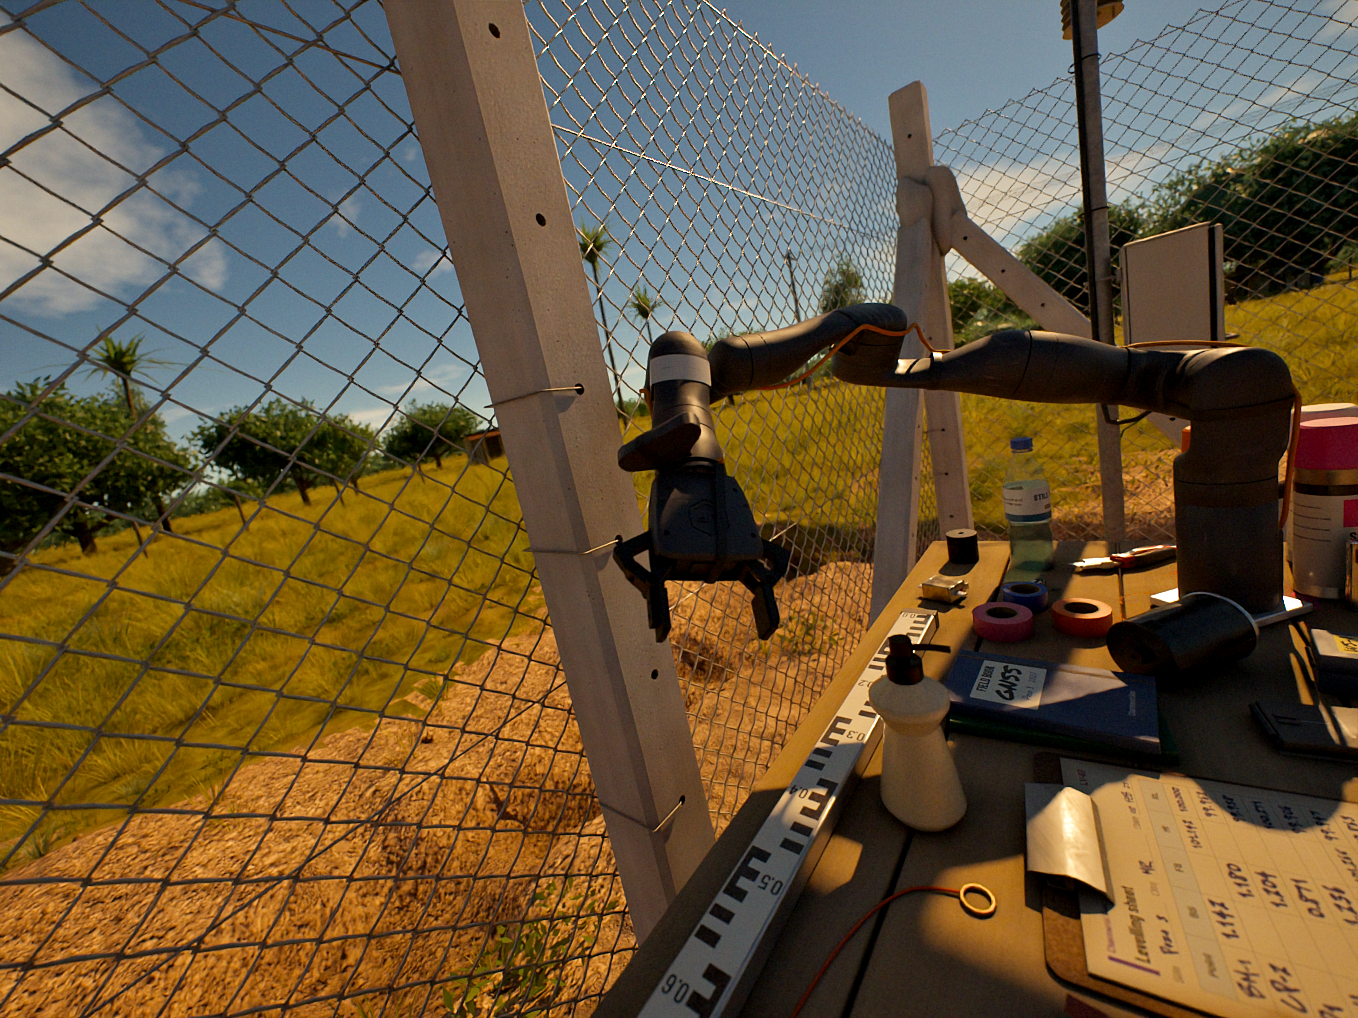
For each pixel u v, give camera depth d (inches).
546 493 25.07
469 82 21.26
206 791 74.56
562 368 24.01
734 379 25.42
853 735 22.50
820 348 26.82
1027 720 21.32
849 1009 14.07
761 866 17.30
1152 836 16.31
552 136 24.30
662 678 28.18
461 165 22.45
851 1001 14.20
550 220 23.93
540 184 23.60
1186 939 13.52
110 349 1026.99
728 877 18.27
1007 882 16.10
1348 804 15.98
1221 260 45.50
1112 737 19.52
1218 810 16.66
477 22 21.56
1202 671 22.00
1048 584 33.94
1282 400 23.36
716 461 20.42
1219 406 24.12
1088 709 20.97
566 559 25.49
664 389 22.62
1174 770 18.66
